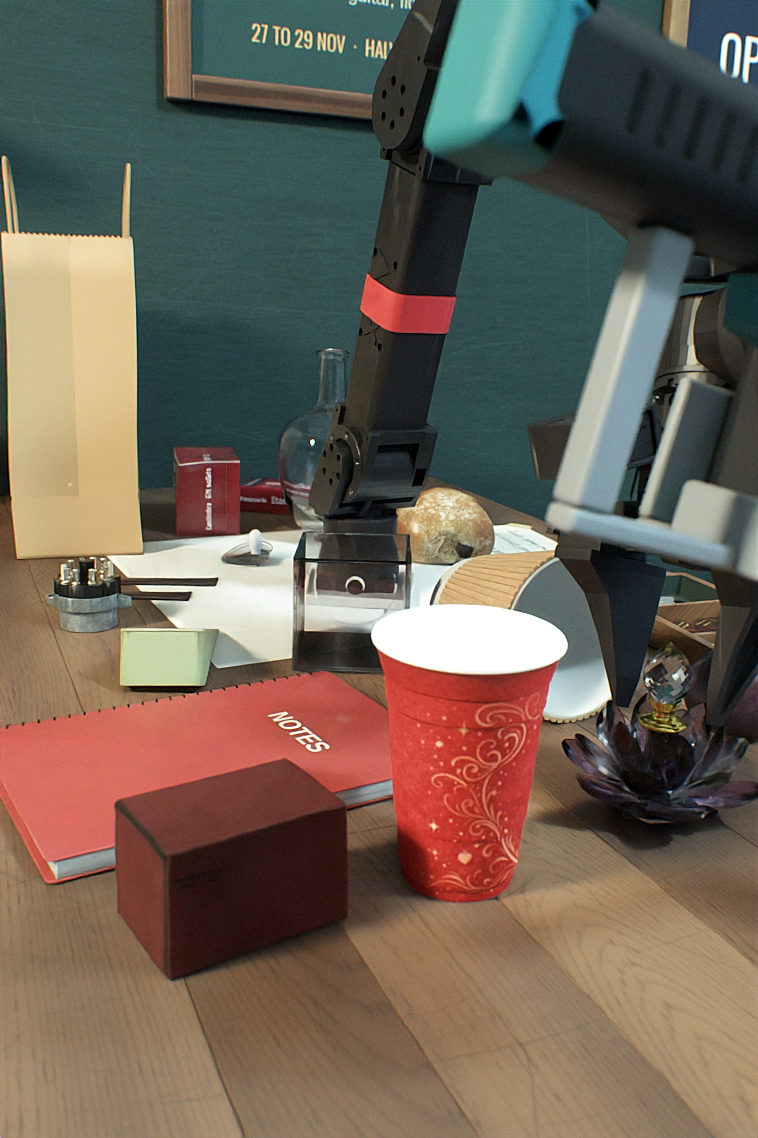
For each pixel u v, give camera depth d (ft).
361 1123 1.062
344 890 1.385
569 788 1.795
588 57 0.716
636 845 1.616
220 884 1.277
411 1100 1.094
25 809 1.584
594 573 1.766
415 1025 1.205
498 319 4.707
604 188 0.776
